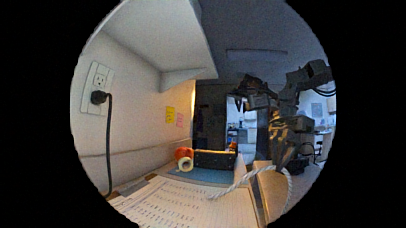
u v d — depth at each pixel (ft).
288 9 2.187
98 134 0.548
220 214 0.455
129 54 0.819
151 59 1.030
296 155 1.471
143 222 0.297
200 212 0.478
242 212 0.449
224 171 1.205
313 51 3.816
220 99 11.530
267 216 0.598
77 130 0.373
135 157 0.845
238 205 0.532
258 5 2.599
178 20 0.562
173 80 1.318
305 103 8.814
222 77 10.045
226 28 4.257
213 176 1.067
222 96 11.526
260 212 1.631
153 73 1.216
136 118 0.973
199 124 11.273
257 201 3.109
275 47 4.862
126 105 0.849
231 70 8.538
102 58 0.546
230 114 21.603
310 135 6.814
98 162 0.464
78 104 0.392
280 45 4.565
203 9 3.243
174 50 0.906
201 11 3.240
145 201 0.497
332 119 6.307
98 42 0.466
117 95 0.745
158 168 1.166
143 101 1.075
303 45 3.801
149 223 0.305
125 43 0.705
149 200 0.521
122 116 0.801
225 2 2.803
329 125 6.634
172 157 1.521
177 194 0.670
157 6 0.423
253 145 16.561
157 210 0.439
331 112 7.163
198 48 0.882
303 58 4.880
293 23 2.768
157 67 1.216
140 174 0.862
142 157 0.936
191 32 0.685
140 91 1.025
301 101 9.010
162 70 1.302
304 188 0.777
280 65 6.556
